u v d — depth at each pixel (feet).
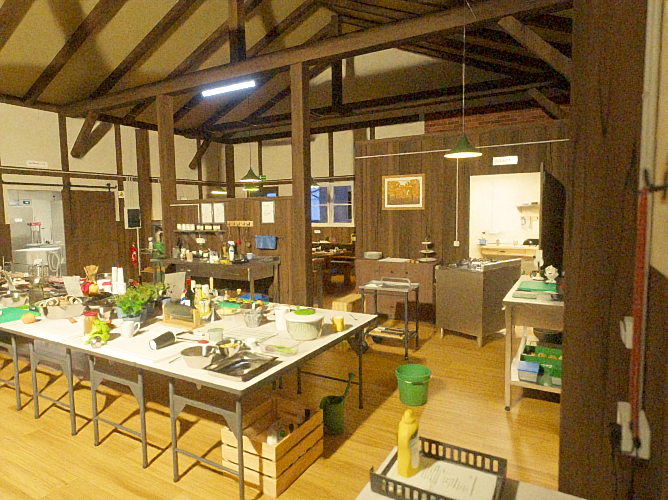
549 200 17.473
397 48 30.671
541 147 17.465
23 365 14.513
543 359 11.190
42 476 8.318
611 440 3.205
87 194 28.039
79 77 24.832
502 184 27.840
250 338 8.706
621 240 3.648
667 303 2.641
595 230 3.738
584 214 3.770
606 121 3.634
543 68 22.328
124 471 8.442
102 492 7.813
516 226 27.615
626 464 3.761
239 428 7.101
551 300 10.419
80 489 7.907
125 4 21.174
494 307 15.867
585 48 3.668
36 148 25.435
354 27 30.015
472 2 14.109
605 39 3.592
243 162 38.810
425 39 15.495
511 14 13.602
